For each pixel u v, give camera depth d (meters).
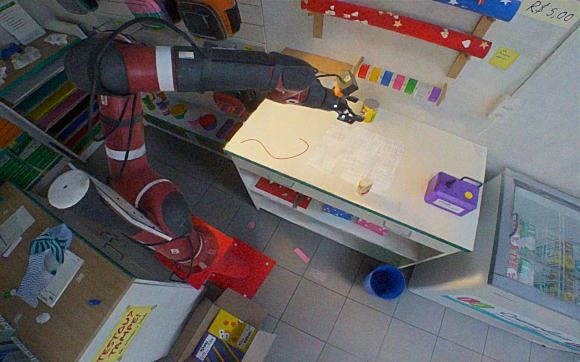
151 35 1.460
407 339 1.450
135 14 1.048
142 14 1.023
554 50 0.653
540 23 0.617
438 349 1.412
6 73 1.441
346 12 0.810
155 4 0.975
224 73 0.438
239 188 1.995
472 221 0.917
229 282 1.632
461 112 1.020
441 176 0.888
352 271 1.675
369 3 0.811
